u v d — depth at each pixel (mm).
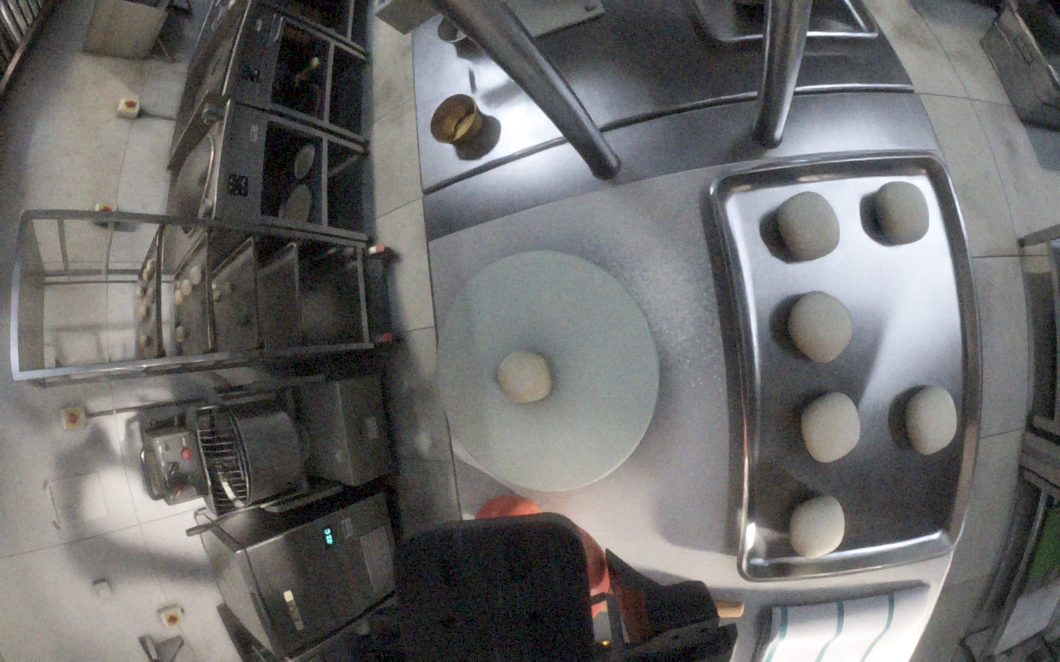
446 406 440
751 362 291
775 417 282
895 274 202
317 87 1510
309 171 1577
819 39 205
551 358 365
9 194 612
